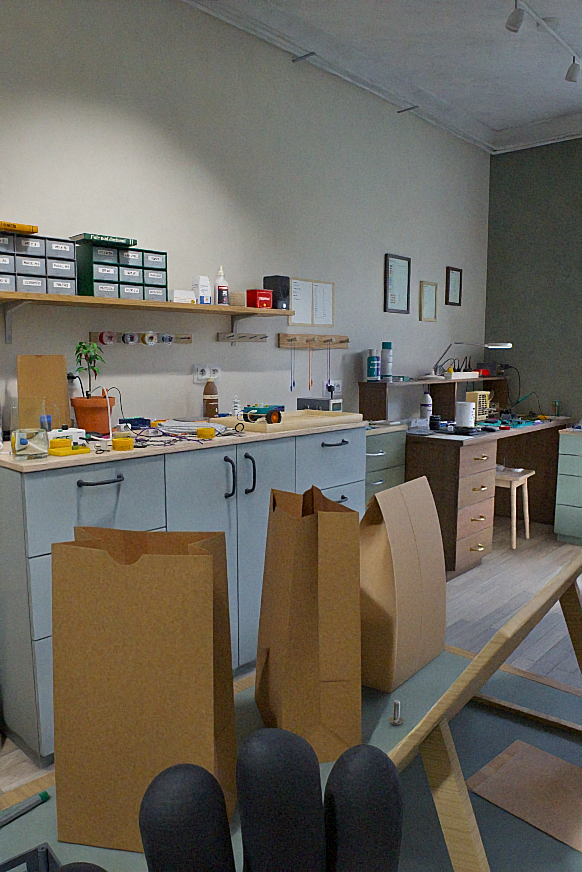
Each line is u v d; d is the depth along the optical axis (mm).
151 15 2460
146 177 2519
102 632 552
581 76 3501
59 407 2095
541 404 4484
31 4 2118
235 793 634
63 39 2214
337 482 2634
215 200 2782
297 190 3148
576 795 637
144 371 2598
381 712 800
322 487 2566
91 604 554
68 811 573
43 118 2193
